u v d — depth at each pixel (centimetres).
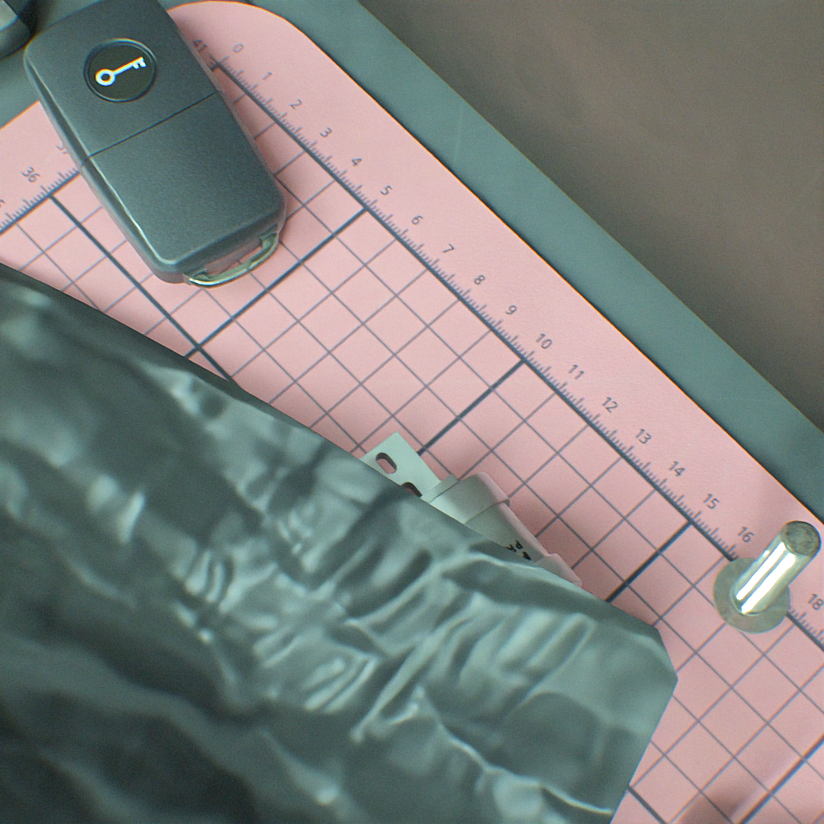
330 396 37.5
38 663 34.4
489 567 32.8
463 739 33.2
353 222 38.9
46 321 36.9
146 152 37.6
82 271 38.2
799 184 32.1
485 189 39.7
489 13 36.8
